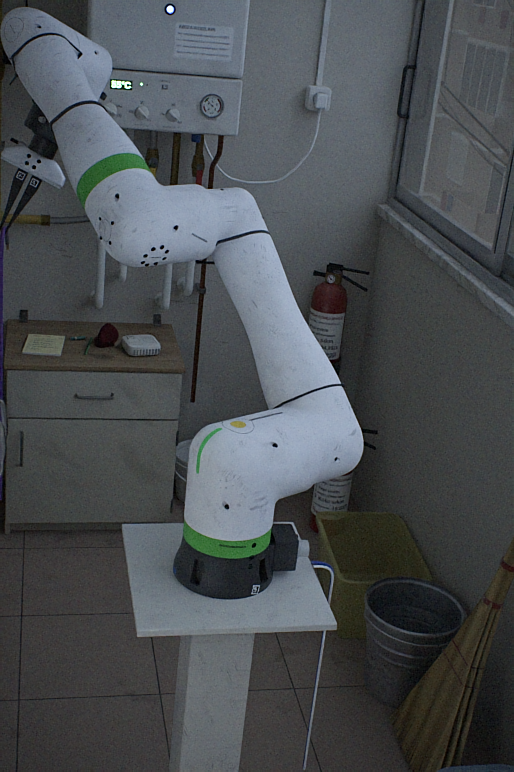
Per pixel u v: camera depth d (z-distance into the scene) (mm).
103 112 1707
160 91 2718
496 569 2425
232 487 1502
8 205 1967
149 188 1627
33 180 1958
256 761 2326
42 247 3128
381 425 3247
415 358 2969
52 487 3039
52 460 3005
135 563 1629
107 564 2996
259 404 3465
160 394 2986
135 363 2958
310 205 3228
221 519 1523
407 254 3050
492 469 2456
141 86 2704
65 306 3212
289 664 2656
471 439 2578
